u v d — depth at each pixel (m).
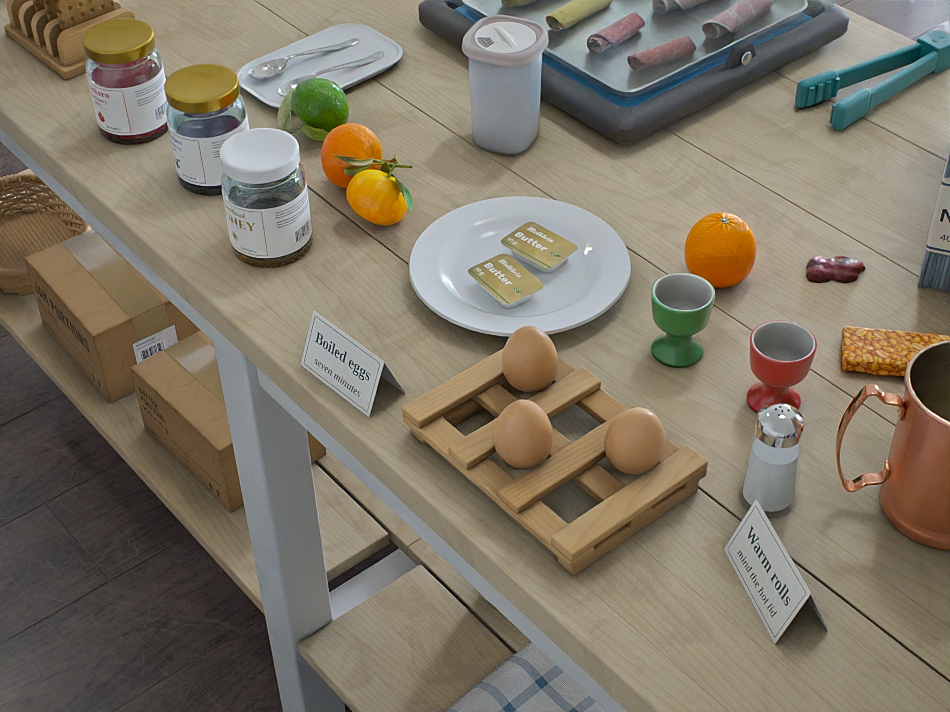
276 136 1.228
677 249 1.267
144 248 1.295
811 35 1.478
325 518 1.757
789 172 1.351
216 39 1.551
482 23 1.342
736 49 1.416
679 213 1.306
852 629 0.959
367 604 1.658
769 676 0.933
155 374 1.792
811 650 0.947
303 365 1.159
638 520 1.011
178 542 2.046
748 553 0.986
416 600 1.661
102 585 1.992
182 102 1.273
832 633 0.957
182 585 1.989
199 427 1.721
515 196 1.298
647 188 1.335
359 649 1.611
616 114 1.364
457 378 1.104
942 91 1.451
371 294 1.227
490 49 1.308
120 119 1.380
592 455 1.041
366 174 1.275
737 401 1.123
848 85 1.448
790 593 0.942
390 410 1.122
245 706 1.841
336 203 1.325
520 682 1.556
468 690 1.569
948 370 1.009
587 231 1.263
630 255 1.261
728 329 1.186
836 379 1.140
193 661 1.895
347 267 1.255
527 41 1.317
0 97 1.471
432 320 1.201
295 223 1.236
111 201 1.333
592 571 0.999
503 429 1.016
